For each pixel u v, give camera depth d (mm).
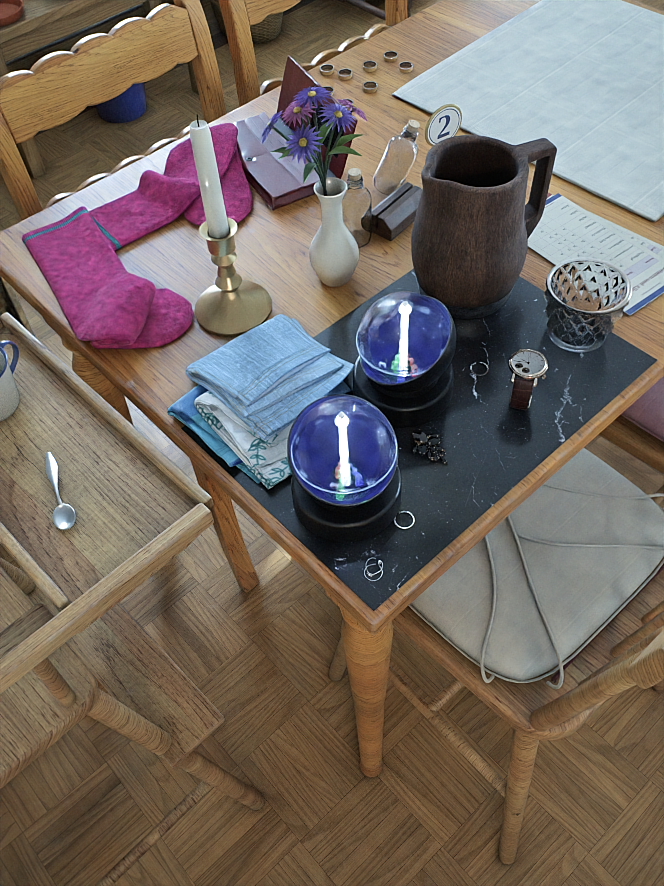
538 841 1341
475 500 833
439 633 1059
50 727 900
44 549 814
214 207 887
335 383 906
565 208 1096
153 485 854
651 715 1452
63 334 1028
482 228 878
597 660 1051
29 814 1403
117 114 2614
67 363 2024
